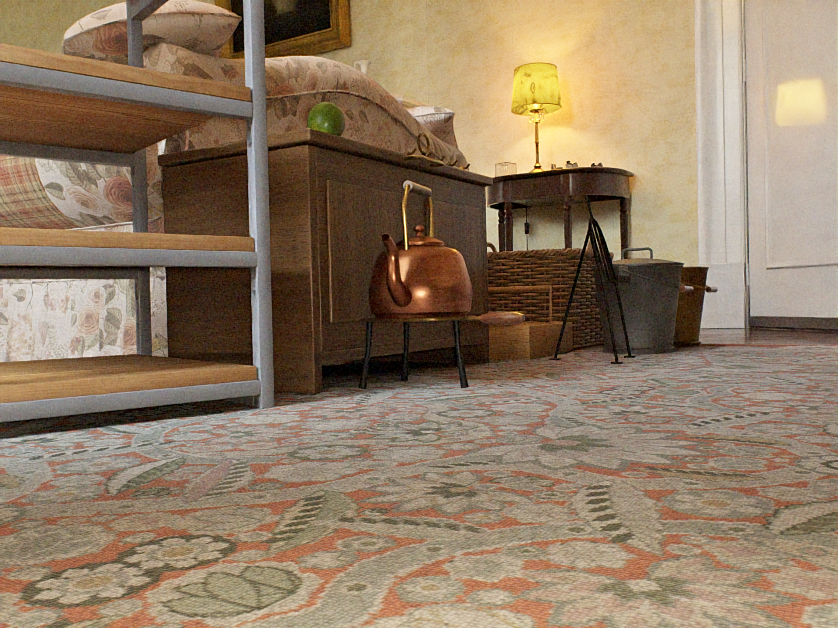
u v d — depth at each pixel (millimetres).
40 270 1403
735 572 432
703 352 2070
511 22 4156
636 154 3824
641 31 3794
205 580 439
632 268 2039
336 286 1378
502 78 4194
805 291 3229
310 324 1334
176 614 392
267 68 1919
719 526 518
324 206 1362
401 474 696
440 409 1106
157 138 1381
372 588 421
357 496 621
